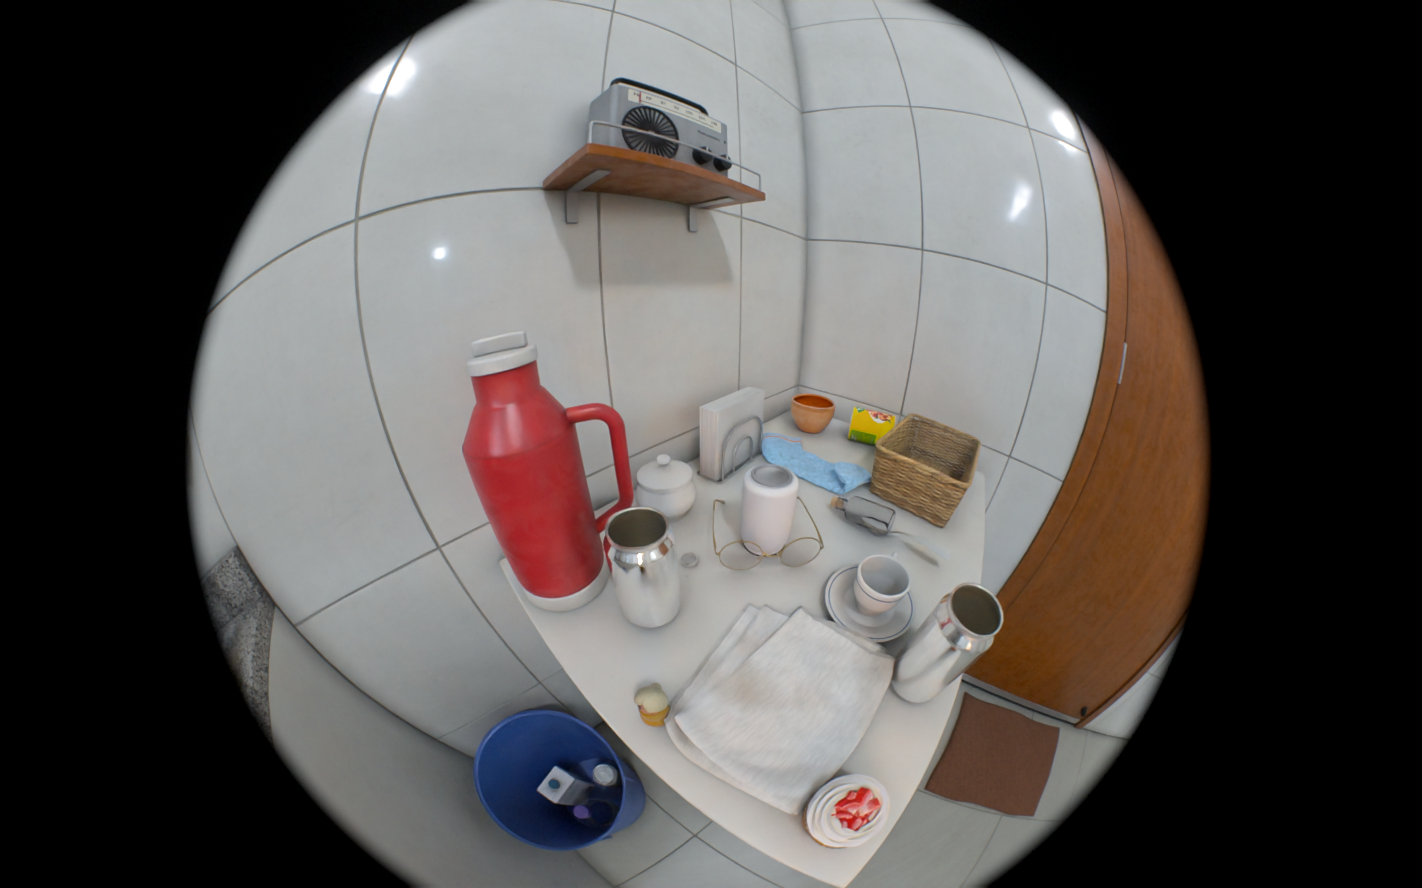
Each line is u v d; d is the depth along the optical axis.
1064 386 0.358
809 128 0.493
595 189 0.296
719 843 0.415
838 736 0.190
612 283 0.387
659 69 0.238
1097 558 0.330
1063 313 0.305
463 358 0.285
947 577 0.337
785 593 0.351
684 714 0.217
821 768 0.164
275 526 0.124
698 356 0.555
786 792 0.147
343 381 0.182
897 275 0.564
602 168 0.233
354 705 0.172
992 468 0.552
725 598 0.349
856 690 0.227
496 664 0.428
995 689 0.603
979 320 0.470
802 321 0.779
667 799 0.542
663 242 0.414
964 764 0.437
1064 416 0.376
